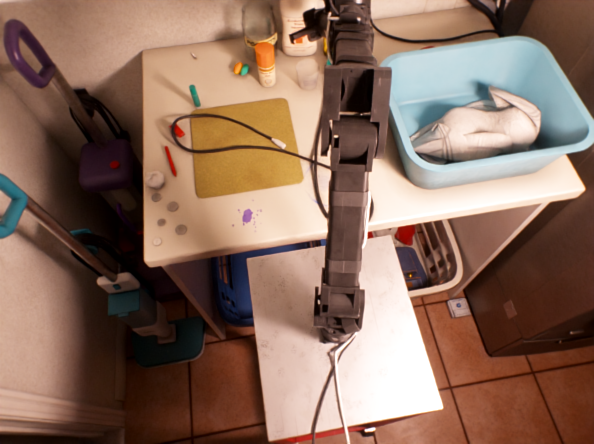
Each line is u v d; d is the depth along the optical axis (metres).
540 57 0.963
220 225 0.912
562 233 1.104
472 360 1.651
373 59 0.575
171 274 1.056
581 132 0.872
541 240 1.194
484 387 1.606
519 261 1.318
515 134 0.931
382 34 1.174
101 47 1.141
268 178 0.963
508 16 1.286
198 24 1.129
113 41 1.131
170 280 1.740
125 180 1.293
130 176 1.310
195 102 1.044
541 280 1.224
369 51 0.619
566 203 1.074
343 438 1.534
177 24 1.119
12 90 1.207
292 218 0.918
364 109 0.572
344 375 0.737
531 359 1.651
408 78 1.003
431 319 1.726
